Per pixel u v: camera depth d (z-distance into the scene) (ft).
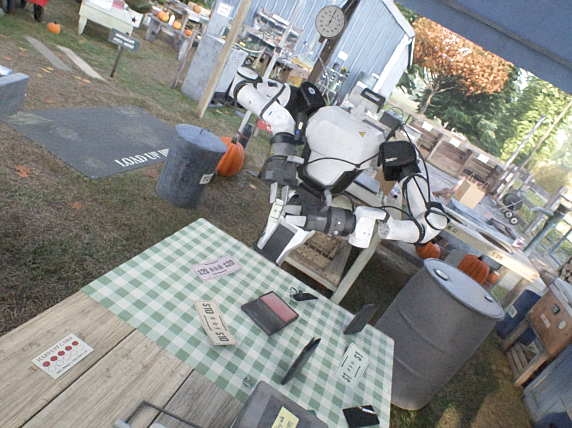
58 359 2.365
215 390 2.706
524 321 11.238
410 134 35.770
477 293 7.161
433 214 4.412
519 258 11.508
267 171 3.974
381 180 9.181
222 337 3.099
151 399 2.434
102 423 2.183
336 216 4.030
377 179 9.200
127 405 2.333
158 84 18.280
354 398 3.271
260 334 3.389
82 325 2.644
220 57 15.712
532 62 11.377
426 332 6.781
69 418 2.125
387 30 43.350
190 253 3.897
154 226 8.504
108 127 11.731
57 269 6.328
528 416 9.184
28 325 2.463
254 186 13.263
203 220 4.554
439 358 6.805
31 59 13.411
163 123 14.223
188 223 9.278
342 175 5.011
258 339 3.325
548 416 8.491
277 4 45.860
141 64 19.918
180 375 2.675
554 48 11.153
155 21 25.369
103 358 2.514
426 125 43.963
